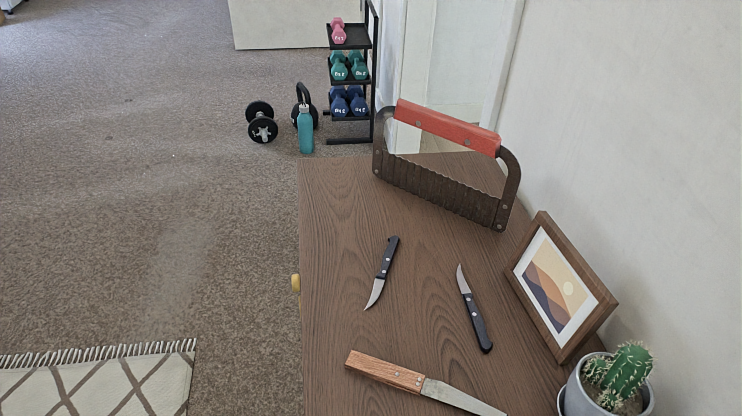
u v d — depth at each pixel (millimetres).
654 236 587
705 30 495
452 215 866
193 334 1546
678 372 562
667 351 577
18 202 2008
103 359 1467
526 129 911
